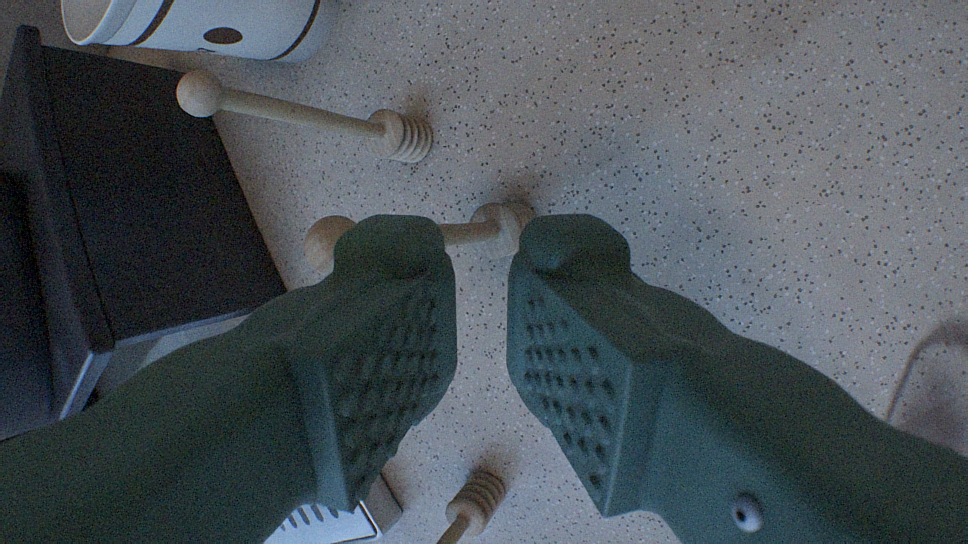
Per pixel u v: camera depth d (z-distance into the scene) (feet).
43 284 0.528
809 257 0.427
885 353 0.397
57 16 0.876
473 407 0.647
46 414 0.589
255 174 0.800
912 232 0.371
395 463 0.735
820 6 0.380
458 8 0.572
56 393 0.577
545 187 0.555
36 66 0.530
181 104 0.314
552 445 0.598
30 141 0.503
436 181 0.624
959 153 0.336
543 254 0.208
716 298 0.480
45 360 0.545
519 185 0.570
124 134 0.644
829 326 0.424
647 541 0.551
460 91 0.589
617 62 0.493
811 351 0.436
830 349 0.426
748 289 0.462
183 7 0.438
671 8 0.454
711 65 0.446
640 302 0.180
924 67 0.340
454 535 0.539
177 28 0.463
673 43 0.460
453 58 0.587
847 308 0.413
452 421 0.668
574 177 0.537
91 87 0.620
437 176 0.622
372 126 0.525
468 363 0.641
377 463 0.165
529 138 0.556
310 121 0.435
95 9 0.479
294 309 0.179
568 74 0.521
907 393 0.387
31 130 0.499
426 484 0.711
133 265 0.565
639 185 0.503
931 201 0.357
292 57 0.679
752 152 0.441
